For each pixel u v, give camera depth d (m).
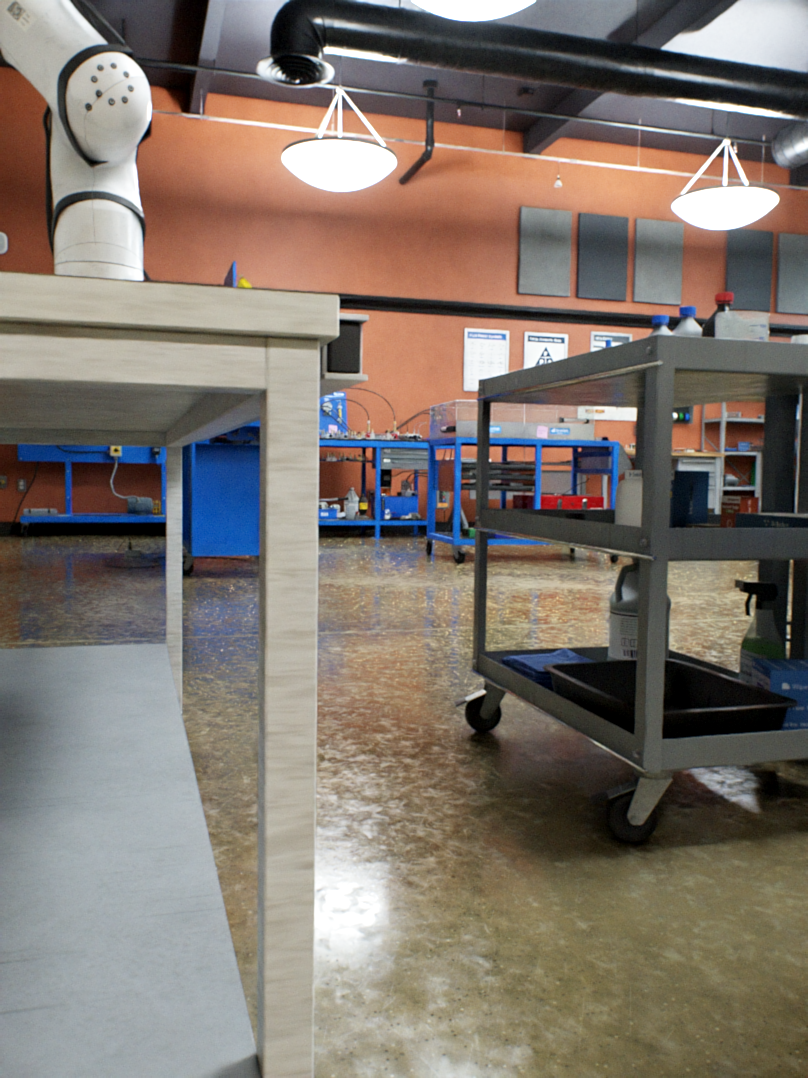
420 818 1.711
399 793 1.842
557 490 9.730
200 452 5.530
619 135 10.229
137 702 1.601
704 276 10.934
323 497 9.853
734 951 1.247
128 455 8.846
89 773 1.225
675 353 1.518
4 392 1.052
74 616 3.977
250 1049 0.646
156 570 5.831
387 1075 0.980
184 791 1.162
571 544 1.786
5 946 0.780
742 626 3.981
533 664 2.164
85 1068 0.623
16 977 0.733
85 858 0.958
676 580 5.713
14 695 1.637
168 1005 0.698
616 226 10.523
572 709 1.805
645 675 1.544
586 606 4.517
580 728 1.773
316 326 0.579
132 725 1.457
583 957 1.226
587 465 7.315
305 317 0.576
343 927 1.297
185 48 8.276
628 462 7.002
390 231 9.857
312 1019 0.620
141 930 0.810
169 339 0.564
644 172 10.628
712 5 6.914
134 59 1.147
